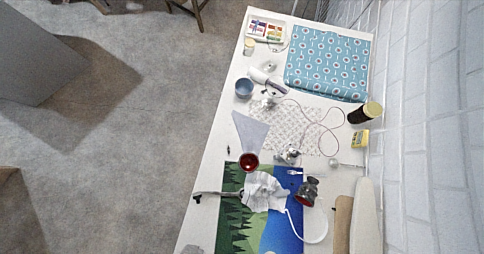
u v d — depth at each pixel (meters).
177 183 1.381
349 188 0.721
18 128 1.420
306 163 0.735
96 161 1.388
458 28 0.568
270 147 0.741
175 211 1.331
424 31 0.668
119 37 1.673
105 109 1.494
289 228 0.668
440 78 0.564
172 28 1.735
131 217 1.305
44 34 1.271
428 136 0.553
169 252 1.265
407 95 0.653
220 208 0.671
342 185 0.722
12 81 1.292
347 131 0.782
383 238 0.615
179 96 1.564
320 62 0.852
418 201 0.532
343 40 0.891
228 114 0.769
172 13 1.778
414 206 0.539
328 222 0.683
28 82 1.351
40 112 1.458
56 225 1.273
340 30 0.918
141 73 1.597
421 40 0.667
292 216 0.679
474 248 0.420
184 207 1.341
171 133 1.477
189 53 1.678
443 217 0.473
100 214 1.300
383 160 0.685
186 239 0.640
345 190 0.718
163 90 1.569
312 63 0.848
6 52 1.201
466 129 0.477
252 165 0.683
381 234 0.623
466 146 0.469
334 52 0.871
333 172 0.733
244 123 0.756
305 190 0.637
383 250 0.608
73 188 1.334
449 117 0.513
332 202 0.703
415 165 0.563
